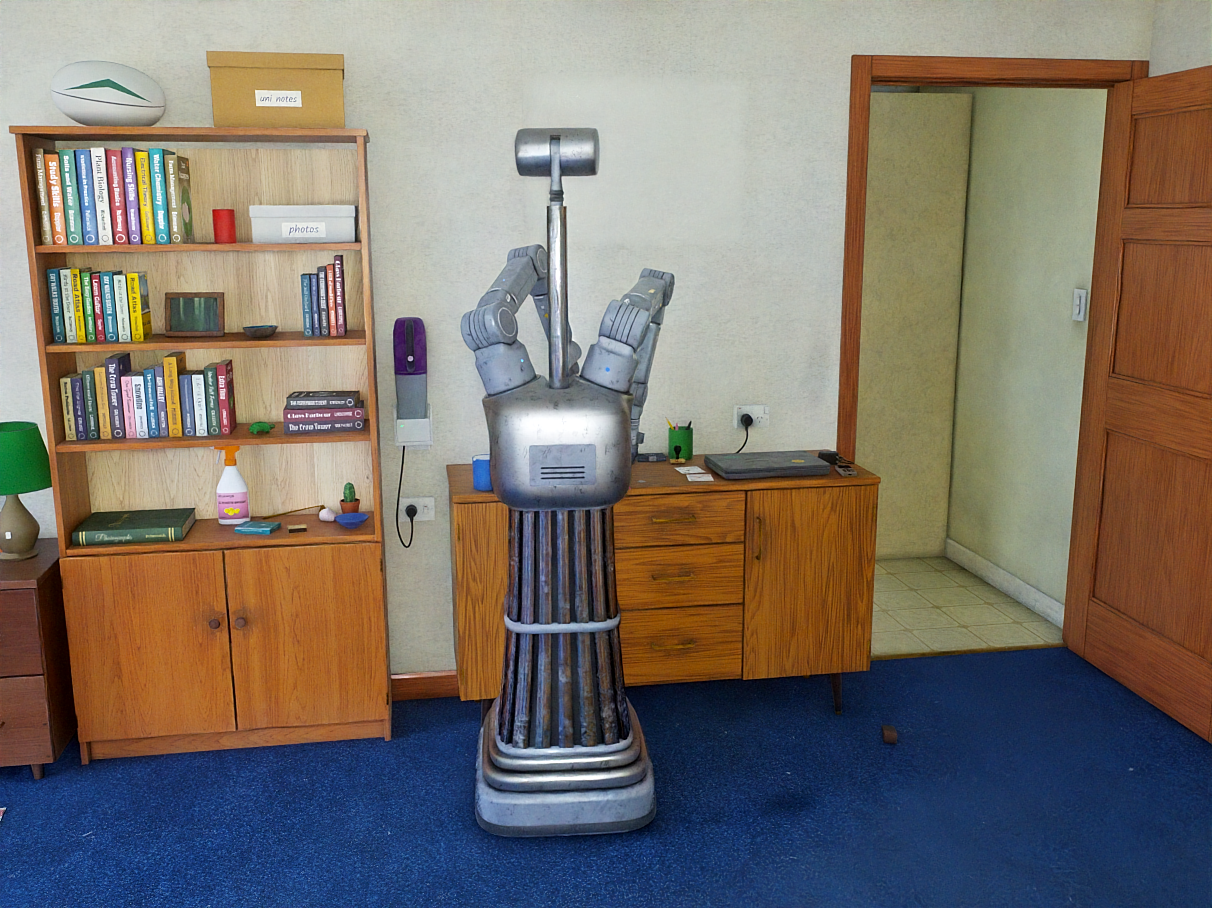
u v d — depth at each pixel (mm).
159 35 3295
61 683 3307
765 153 3664
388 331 3575
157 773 3316
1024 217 4625
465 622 3342
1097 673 4010
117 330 3216
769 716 3676
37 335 3109
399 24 3399
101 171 3087
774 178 3685
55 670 3257
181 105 3342
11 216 3325
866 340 5124
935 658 4153
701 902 2680
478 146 3508
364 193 3179
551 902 2682
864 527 3498
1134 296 3755
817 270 3772
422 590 3763
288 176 3408
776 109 3641
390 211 3503
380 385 3605
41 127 2997
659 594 3428
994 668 4059
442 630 3803
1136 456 3776
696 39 3555
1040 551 4605
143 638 3306
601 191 3600
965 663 4105
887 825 3015
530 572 2903
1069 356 4349
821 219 3739
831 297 3799
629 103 3560
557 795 2904
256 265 3443
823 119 3674
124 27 3275
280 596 3350
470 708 3747
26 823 3044
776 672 3547
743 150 3650
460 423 3672
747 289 3744
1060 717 3660
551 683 2943
